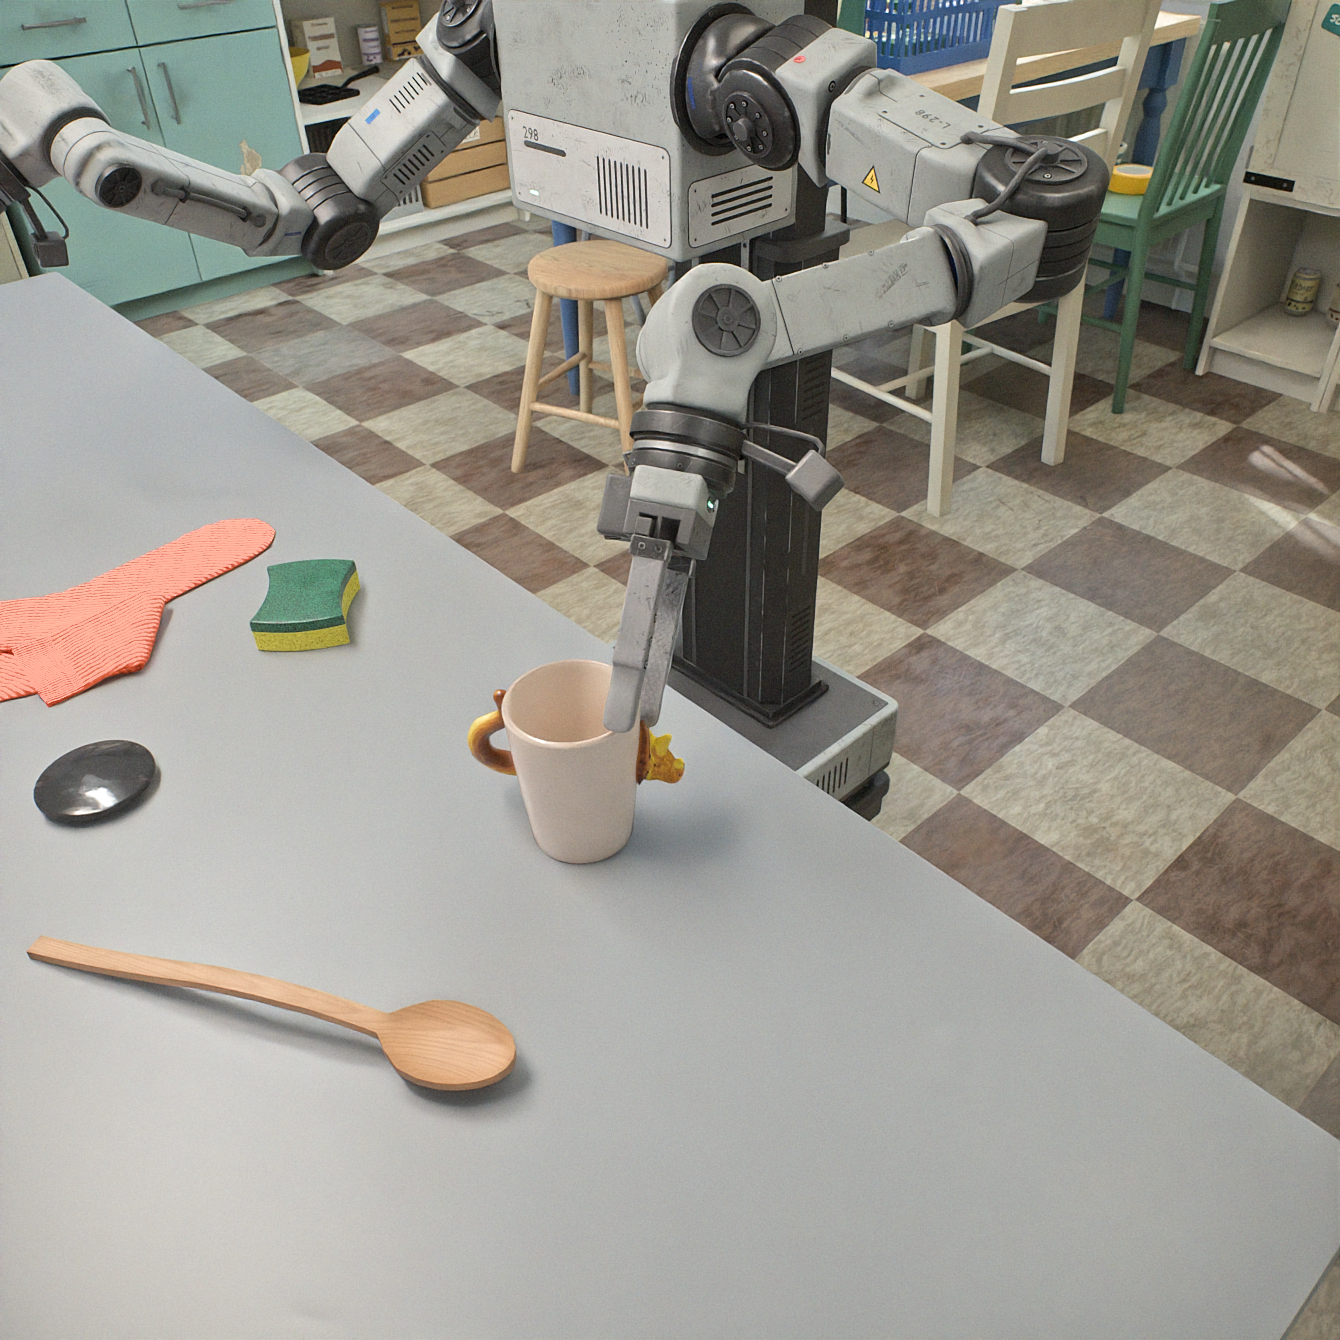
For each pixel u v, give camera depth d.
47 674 0.864
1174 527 2.420
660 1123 0.581
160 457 1.155
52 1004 0.643
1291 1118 0.578
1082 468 2.625
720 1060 0.609
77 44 2.966
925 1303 0.511
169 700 0.852
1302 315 3.045
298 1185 0.559
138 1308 0.515
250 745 0.811
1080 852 1.708
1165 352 3.125
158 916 0.691
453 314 3.425
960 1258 0.526
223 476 1.121
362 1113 0.588
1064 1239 0.532
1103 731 1.919
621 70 0.997
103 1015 0.637
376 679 0.868
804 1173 0.559
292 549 1.014
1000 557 2.340
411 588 0.963
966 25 2.470
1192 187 2.764
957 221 0.771
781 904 0.691
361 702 0.847
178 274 3.388
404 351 3.214
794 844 0.729
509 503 2.543
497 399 2.961
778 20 1.005
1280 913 1.612
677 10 0.927
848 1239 0.534
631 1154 0.568
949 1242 0.532
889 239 2.502
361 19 3.983
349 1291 0.519
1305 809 1.770
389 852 0.729
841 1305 0.511
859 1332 0.502
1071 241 0.795
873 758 1.613
